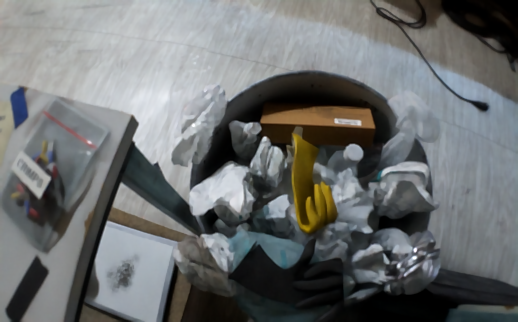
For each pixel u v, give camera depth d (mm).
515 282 926
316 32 1221
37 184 211
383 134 675
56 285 206
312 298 412
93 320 709
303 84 646
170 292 741
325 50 1195
